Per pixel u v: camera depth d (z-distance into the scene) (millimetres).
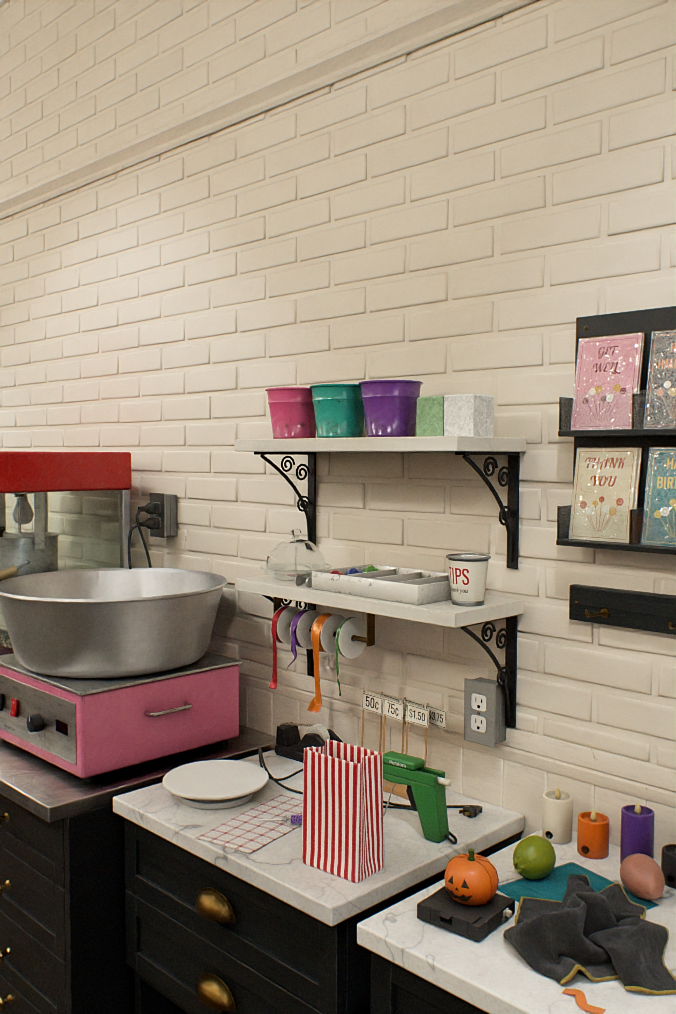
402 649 1862
